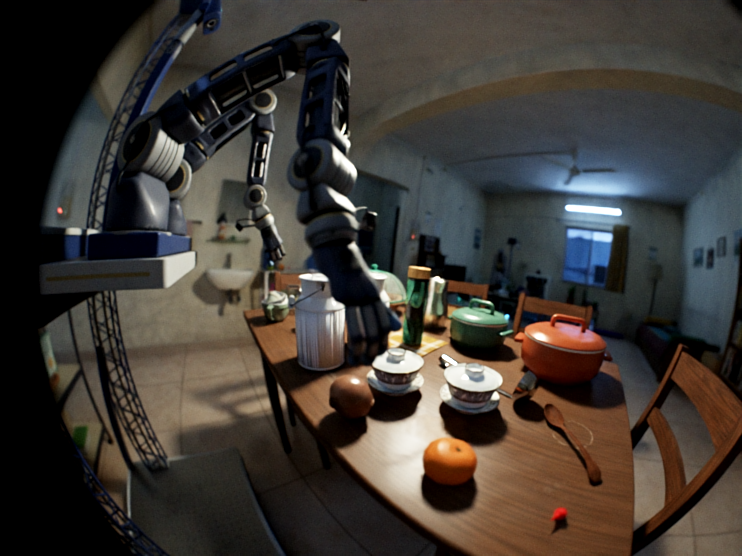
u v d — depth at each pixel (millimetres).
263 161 503
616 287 3856
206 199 1292
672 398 1442
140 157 99
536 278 4502
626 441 275
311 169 217
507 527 160
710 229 1779
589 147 2360
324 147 217
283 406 1184
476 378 386
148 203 142
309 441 971
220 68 144
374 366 408
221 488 364
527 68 1149
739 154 757
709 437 742
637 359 2577
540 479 230
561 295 4561
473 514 181
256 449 767
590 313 976
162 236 176
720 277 1530
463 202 4643
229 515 284
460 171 4222
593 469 219
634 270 3612
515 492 212
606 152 2323
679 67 473
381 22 929
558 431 334
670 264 3124
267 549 246
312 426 292
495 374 428
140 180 115
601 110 1570
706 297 1878
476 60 1359
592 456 259
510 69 1225
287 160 1869
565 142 2434
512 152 3091
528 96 1735
